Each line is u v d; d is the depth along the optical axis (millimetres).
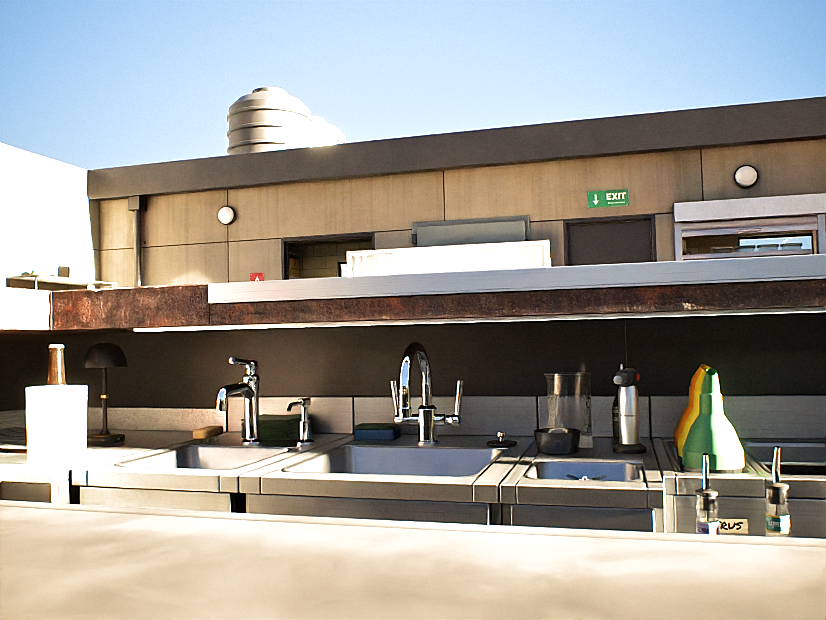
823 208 5952
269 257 7491
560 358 1672
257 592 171
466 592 168
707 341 1587
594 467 1300
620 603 159
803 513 1100
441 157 6835
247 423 1636
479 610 157
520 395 1693
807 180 6148
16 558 202
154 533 228
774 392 1547
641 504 1065
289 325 1501
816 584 167
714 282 1260
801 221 6083
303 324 1493
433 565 189
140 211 7867
